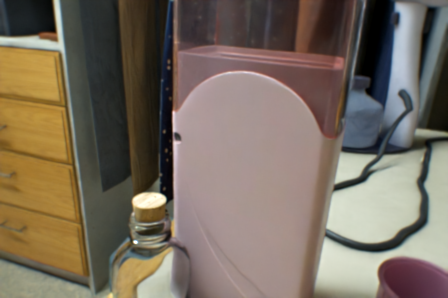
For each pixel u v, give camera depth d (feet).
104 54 3.196
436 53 2.126
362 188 1.342
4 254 5.114
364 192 1.313
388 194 1.308
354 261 0.943
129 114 3.125
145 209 0.515
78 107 3.731
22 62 3.544
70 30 3.441
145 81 3.246
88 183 4.096
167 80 2.957
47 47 3.470
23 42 3.538
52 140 3.787
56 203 4.112
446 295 0.695
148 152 3.535
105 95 3.303
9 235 4.608
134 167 3.362
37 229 4.385
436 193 1.336
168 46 2.894
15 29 3.801
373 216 1.160
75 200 4.018
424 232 1.088
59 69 3.451
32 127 3.810
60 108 3.617
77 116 3.738
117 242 4.919
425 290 0.733
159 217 0.531
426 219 1.159
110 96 3.364
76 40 3.542
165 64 2.907
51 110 3.646
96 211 4.333
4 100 3.816
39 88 3.593
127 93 3.042
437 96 3.791
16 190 4.250
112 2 3.199
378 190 1.334
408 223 1.131
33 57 3.480
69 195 4.000
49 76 3.501
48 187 4.059
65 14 3.343
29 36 3.997
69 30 3.428
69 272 4.791
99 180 4.289
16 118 3.836
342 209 1.190
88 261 4.390
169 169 3.252
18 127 3.874
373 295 0.831
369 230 1.083
